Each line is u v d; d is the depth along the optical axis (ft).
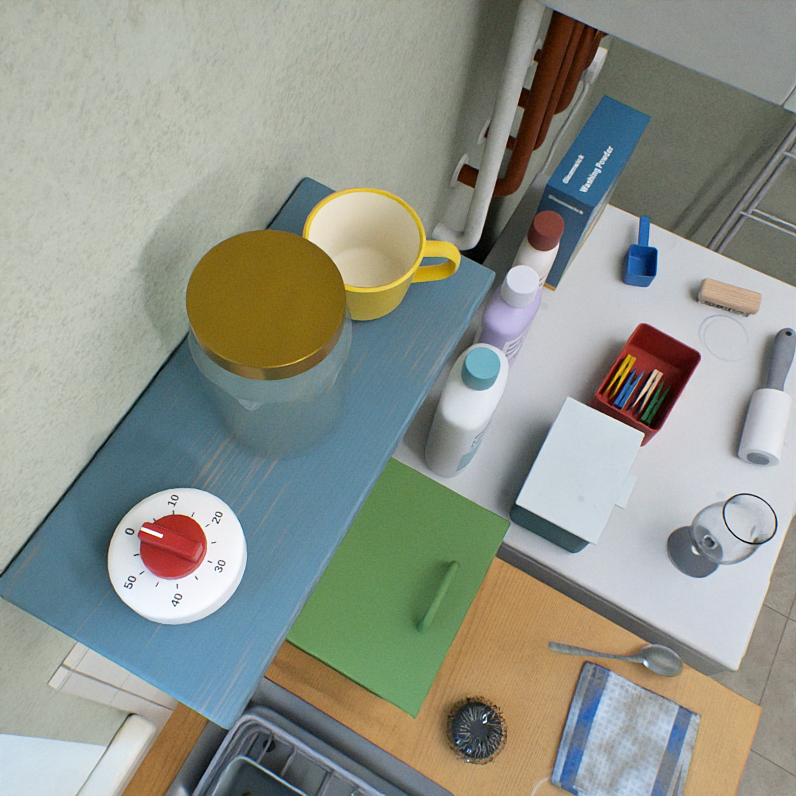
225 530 1.554
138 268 1.495
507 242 4.659
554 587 4.195
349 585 3.078
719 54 2.285
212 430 1.716
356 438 1.729
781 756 6.395
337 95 1.948
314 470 1.697
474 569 3.129
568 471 3.846
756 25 2.180
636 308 4.545
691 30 2.269
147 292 1.566
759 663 6.632
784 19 2.138
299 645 2.990
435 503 3.216
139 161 1.342
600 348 4.439
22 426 1.411
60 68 1.093
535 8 2.506
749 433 4.164
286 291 1.379
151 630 1.563
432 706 3.523
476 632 3.646
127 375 1.656
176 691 1.526
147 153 1.352
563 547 3.978
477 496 4.083
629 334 4.481
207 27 1.345
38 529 1.626
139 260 1.485
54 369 1.410
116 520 1.635
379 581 3.090
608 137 4.036
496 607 3.691
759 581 4.016
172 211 1.507
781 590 6.858
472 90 3.105
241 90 1.531
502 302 3.743
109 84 1.192
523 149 3.198
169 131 1.380
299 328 1.355
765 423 4.148
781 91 2.289
